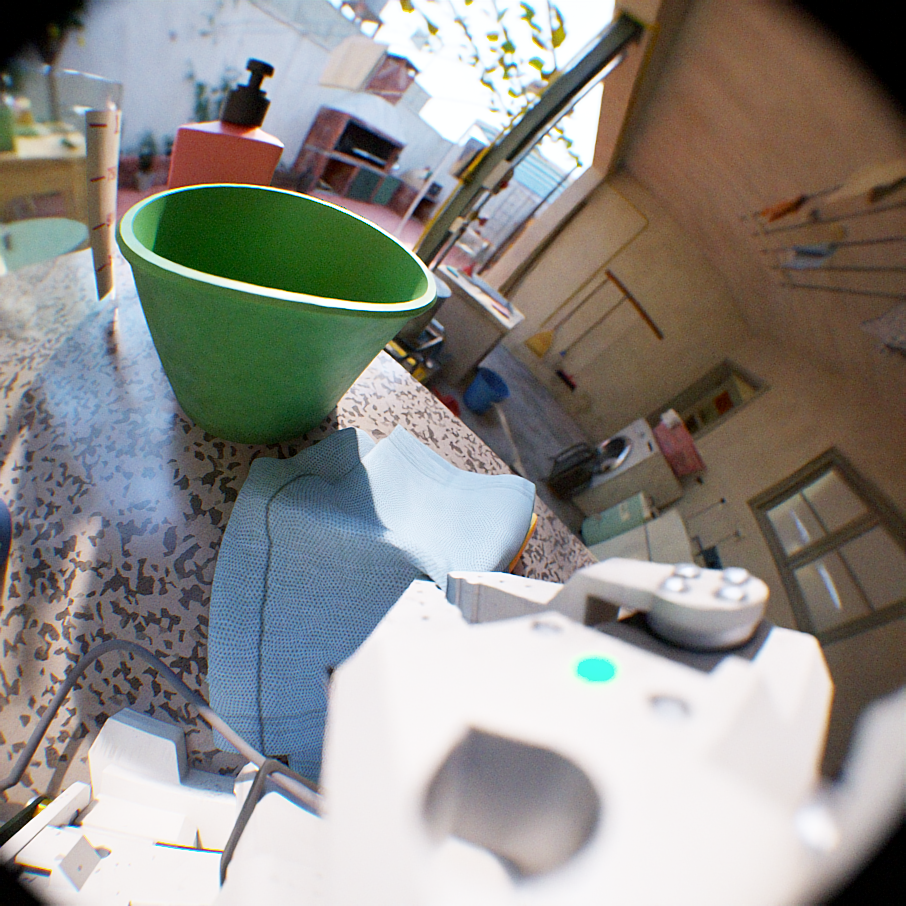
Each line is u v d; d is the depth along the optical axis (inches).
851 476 17.33
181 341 2.40
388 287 5.70
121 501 2.95
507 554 4.91
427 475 7.27
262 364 3.05
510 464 75.02
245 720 2.30
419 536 5.02
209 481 4.26
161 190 46.76
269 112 59.92
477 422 75.82
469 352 69.29
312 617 3.47
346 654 3.61
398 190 185.38
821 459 26.47
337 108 75.62
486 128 79.90
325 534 3.35
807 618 17.10
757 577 31.72
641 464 67.55
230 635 2.71
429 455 7.95
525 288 106.33
